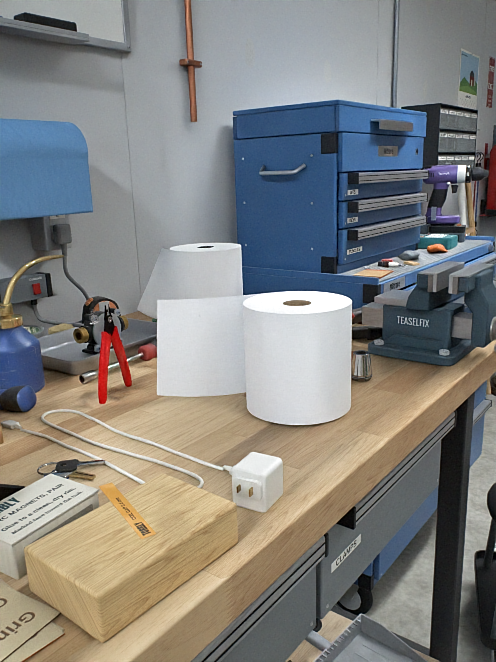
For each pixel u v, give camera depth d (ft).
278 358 2.310
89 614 1.299
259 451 2.167
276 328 2.282
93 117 4.029
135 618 1.361
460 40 9.123
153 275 4.165
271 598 1.714
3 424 2.447
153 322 3.734
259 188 4.983
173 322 2.613
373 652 4.087
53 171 3.329
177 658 1.381
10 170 3.126
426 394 2.655
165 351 2.661
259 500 1.755
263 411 2.412
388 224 5.118
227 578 1.502
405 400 2.595
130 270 4.467
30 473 2.061
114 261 4.335
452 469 3.651
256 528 1.699
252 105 5.354
